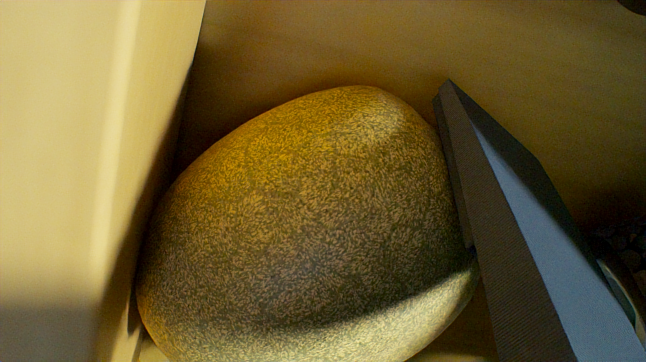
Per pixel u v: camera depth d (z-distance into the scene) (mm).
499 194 74
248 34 114
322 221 81
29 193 56
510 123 121
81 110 52
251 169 85
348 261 81
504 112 120
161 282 86
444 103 95
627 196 127
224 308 82
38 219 58
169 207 91
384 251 82
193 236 85
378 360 93
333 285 81
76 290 62
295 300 81
